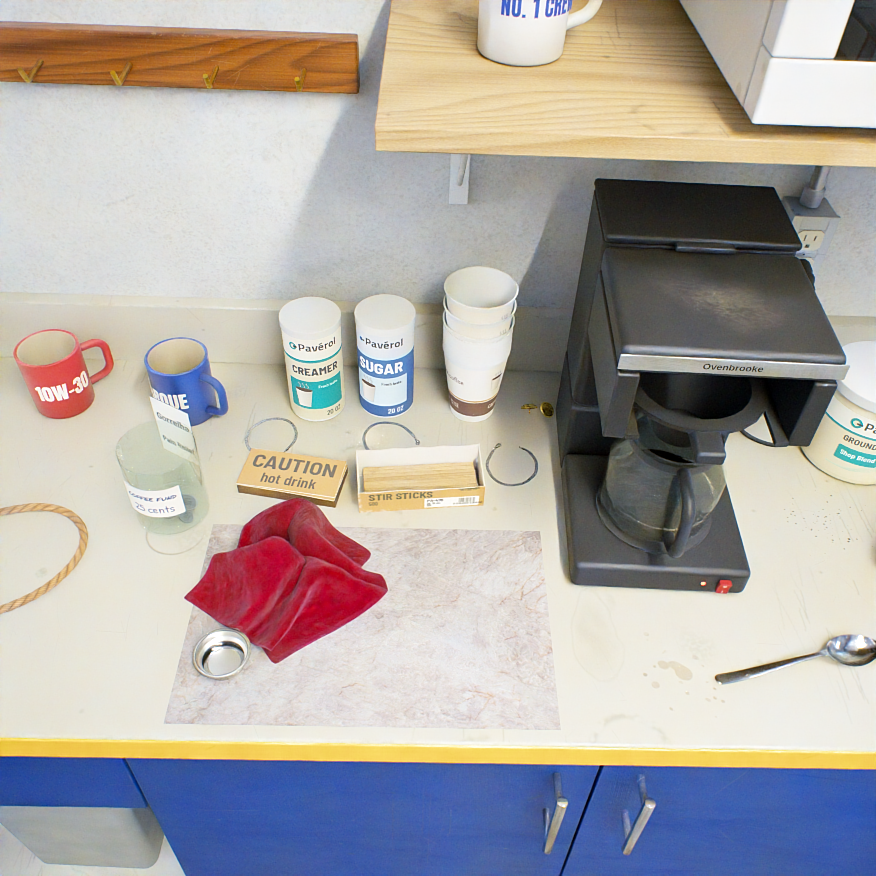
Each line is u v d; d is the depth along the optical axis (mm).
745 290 810
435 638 922
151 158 1043
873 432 1042
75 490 1056
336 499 1050
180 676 879
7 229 1112
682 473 880
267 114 1004
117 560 983
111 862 1451
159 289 1178
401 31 780
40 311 1174
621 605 962
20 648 897
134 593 951
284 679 880
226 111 1001
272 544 924
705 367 751
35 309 1171
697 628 944
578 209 1092
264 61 939
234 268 1154
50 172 1056
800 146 649
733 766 870
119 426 1139
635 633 937
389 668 894
